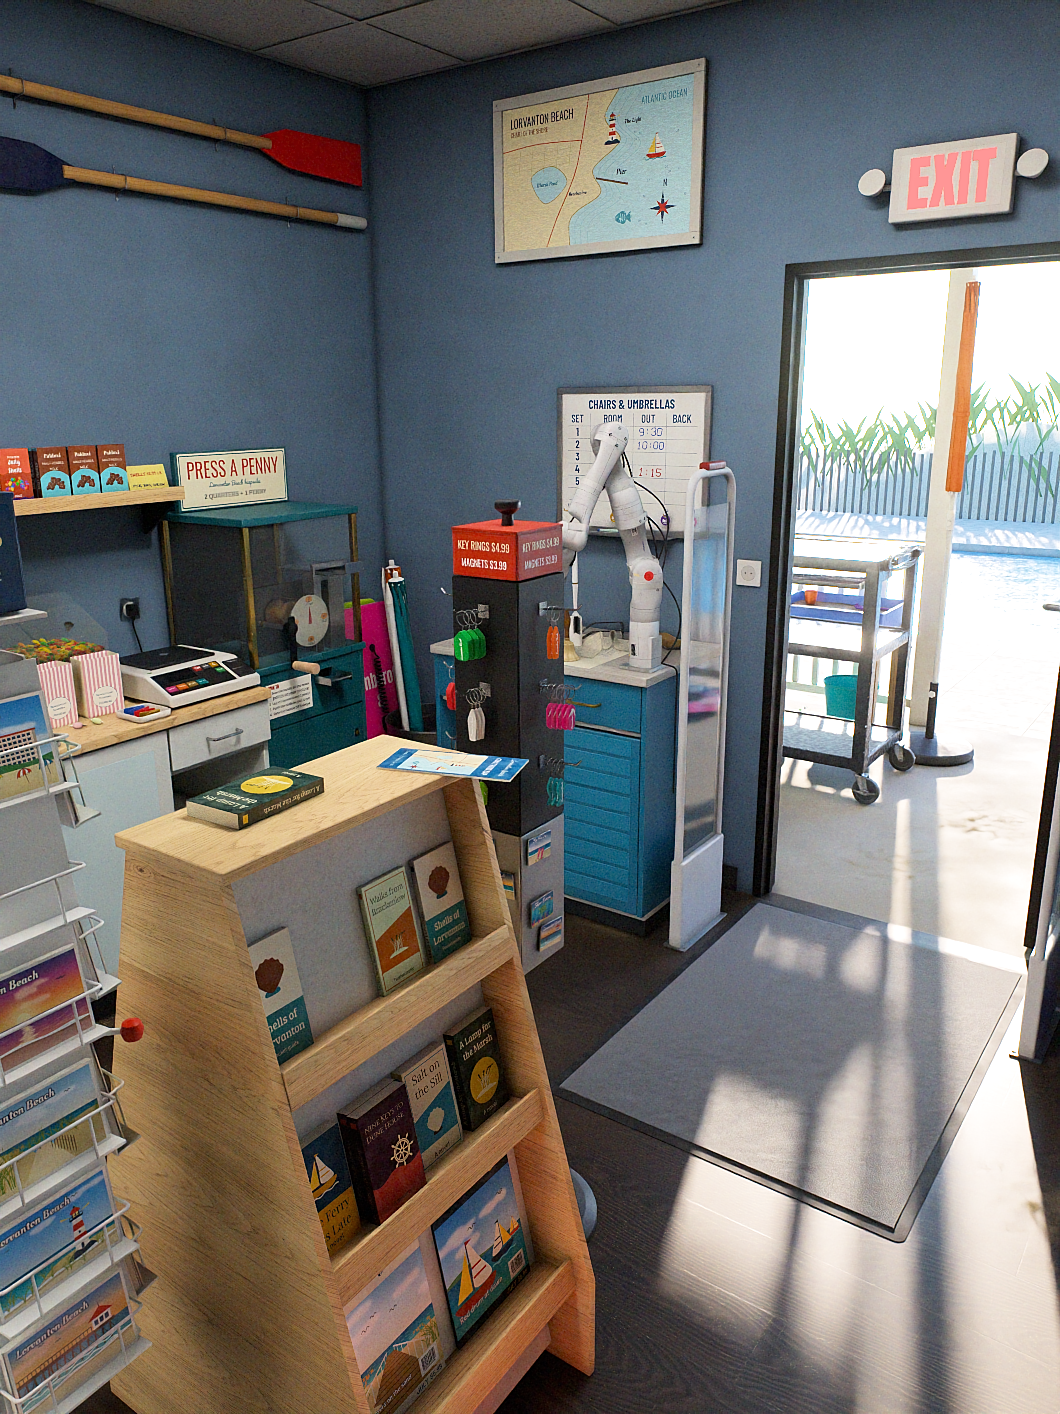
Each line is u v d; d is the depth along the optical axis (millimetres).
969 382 4800
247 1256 1546
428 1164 1719
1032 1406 1882
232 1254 1570
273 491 3800
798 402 3382
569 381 3785
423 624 4449
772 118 3182
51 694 2936
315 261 3947
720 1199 2375
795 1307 2092
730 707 3704
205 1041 1482
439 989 1672
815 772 5049
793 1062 2846
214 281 3605
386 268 4145
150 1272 1441
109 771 2930
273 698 3518
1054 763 3246
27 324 3109
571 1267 1905
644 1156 2512
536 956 2101
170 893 1450
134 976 1555
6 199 3007
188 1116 1555
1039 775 4976
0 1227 1192
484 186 3809
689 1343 2015
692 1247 2242
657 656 3318
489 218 3826
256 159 3669
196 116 3456
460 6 3201
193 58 3417
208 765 3596
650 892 3472
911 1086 2742
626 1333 2038
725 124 3266
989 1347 2000
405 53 3626
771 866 3809
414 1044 1744
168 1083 1567
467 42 3526
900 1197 2364
